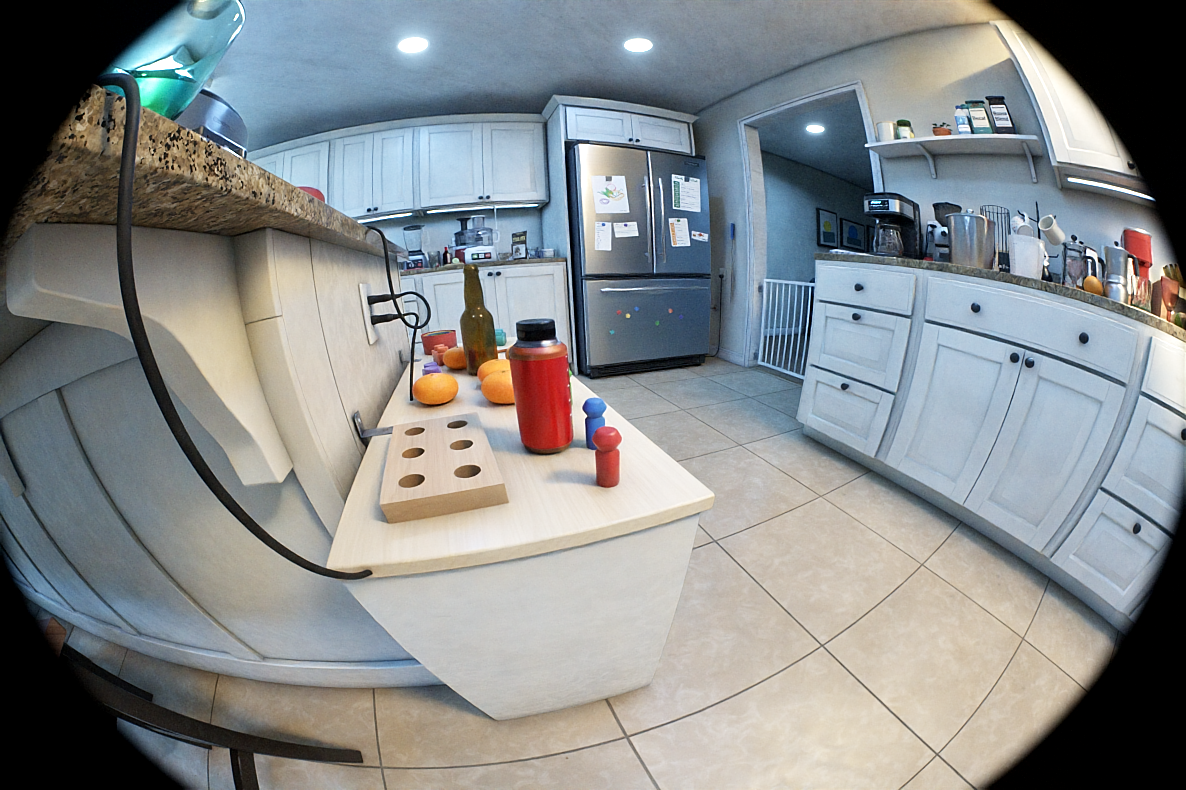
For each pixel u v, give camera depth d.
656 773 0.299
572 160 1.877
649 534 0.286
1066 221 0.368
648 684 0.503
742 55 1.168
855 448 1.138
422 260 2.282
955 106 0.502
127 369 0.181
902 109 0.807
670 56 1.302
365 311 0.505
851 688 0.385
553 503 0.284
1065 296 0.330
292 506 0.304
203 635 0.305
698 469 1.302
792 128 2.156
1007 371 0.551
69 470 0.138
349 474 0.348
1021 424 0.516
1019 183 0.499
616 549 0.281
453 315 2.118
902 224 1.060
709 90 1.718
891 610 0.546
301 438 0.275
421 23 0.789
